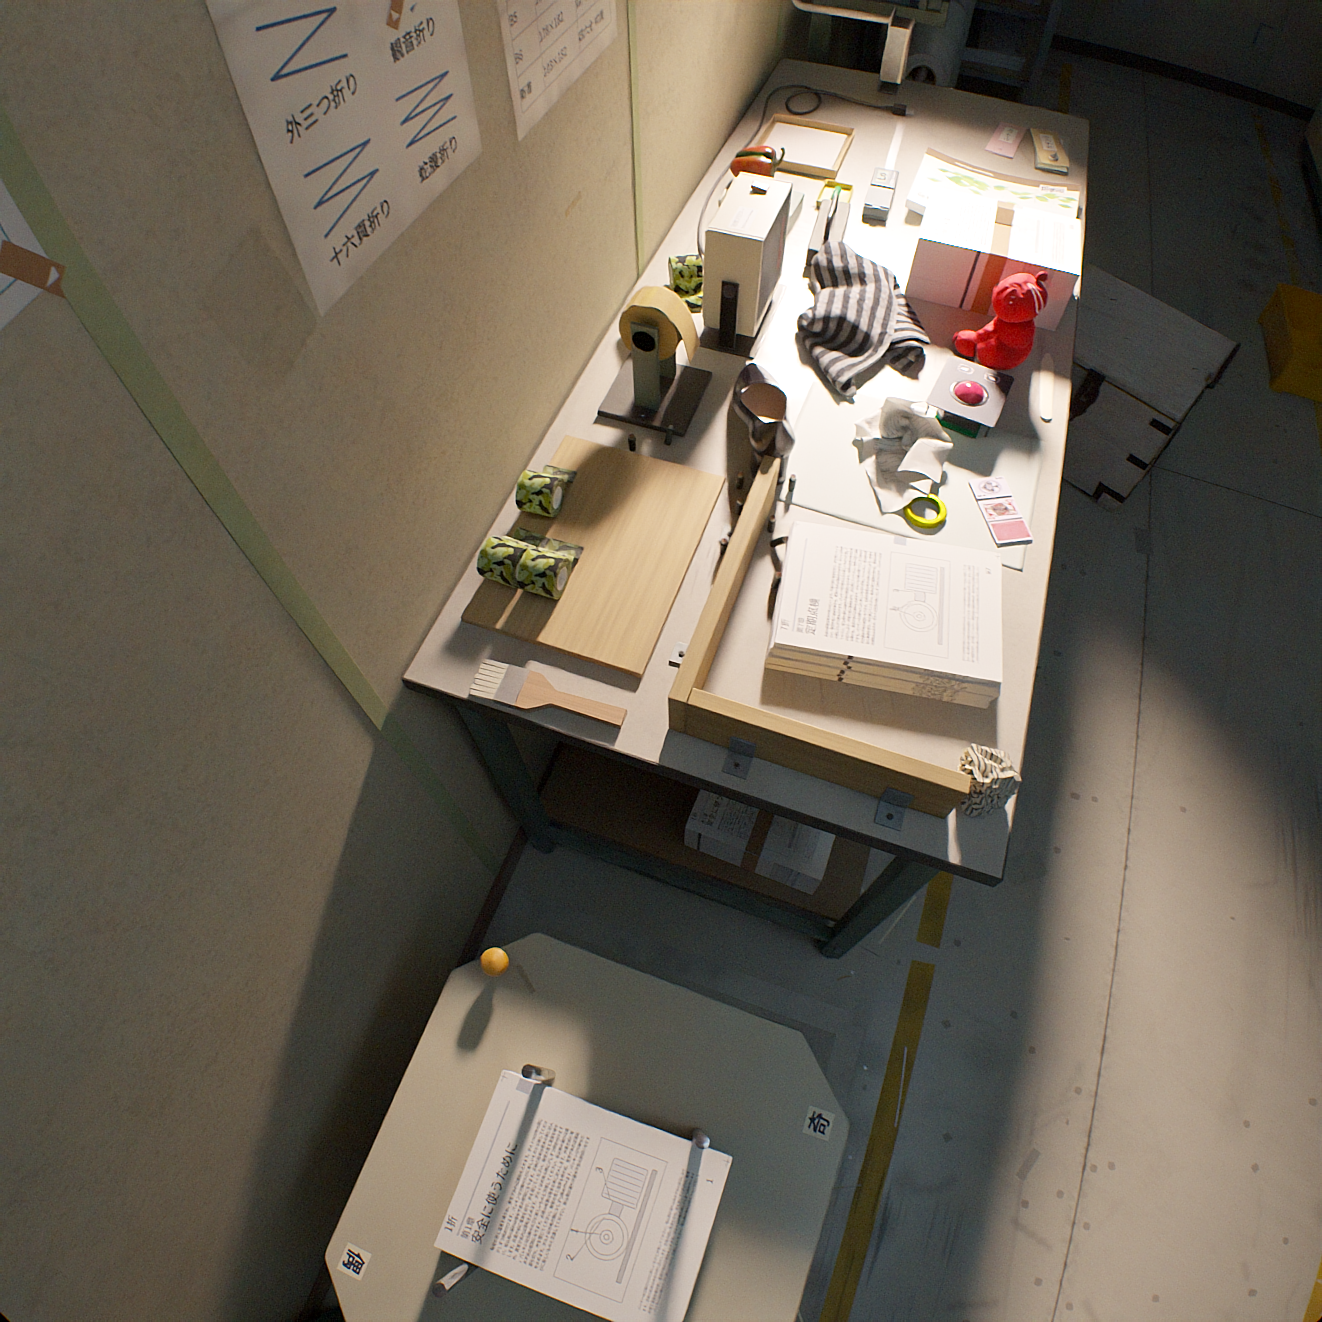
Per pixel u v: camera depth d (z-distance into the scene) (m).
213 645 0.669
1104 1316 1.271
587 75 0.982
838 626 0.983
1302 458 2.303
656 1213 0.786
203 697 0.674
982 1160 1.423
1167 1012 1.543
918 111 1.700
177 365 0.545
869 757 0.846
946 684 0.954
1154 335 2.003
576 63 0.941
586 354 1.279
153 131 0.460
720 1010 0.937
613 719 0.951
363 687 0.925
